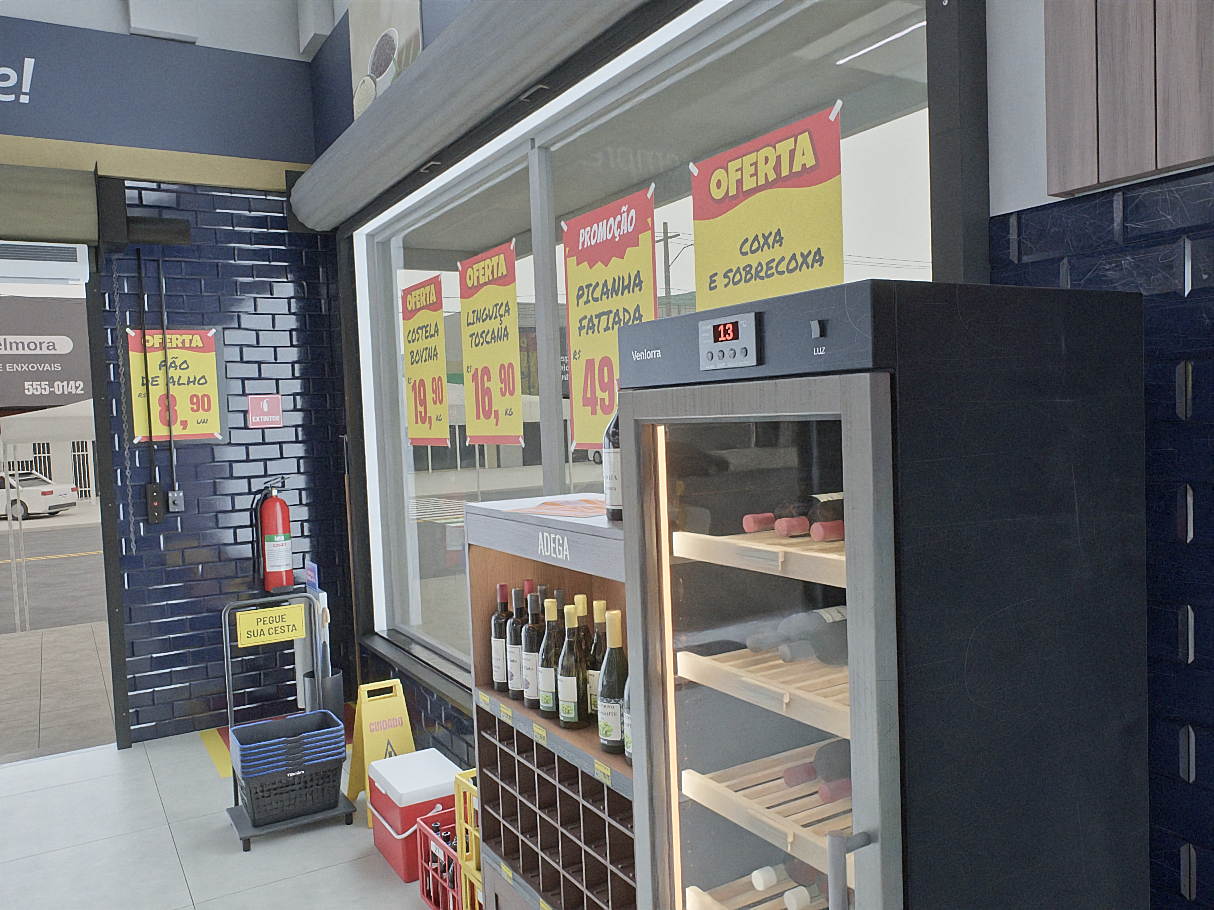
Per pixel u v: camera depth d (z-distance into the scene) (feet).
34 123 16.686
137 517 17.809
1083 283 5.421
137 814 14.537
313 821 13.520
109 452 17.318
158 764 16.681
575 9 8.603
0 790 15.759
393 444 18.152
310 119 19.110
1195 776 5.051
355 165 14.123
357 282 17.868
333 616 19.736
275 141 18.774
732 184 8.835
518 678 8.294
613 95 10.373
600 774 6.780
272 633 14.333
